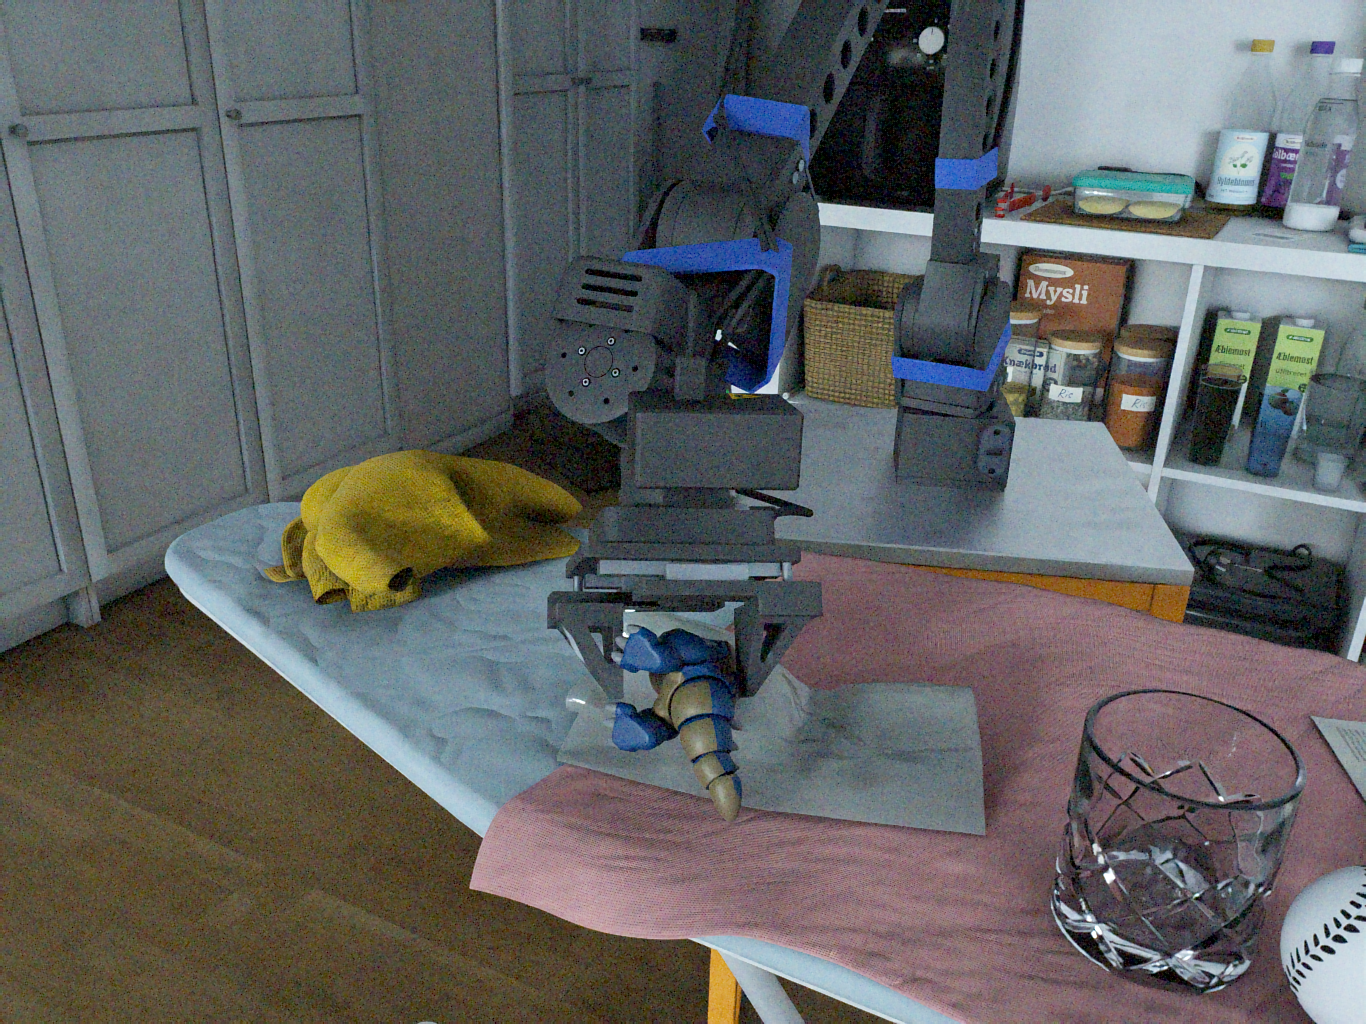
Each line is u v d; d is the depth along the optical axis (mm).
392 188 3025
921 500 998
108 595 2572
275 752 2077
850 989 478
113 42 2242
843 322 2130
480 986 1590
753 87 5025
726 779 520
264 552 824
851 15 629
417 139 3071
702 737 525
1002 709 655
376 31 2859
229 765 2039
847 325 2125
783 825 557
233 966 1613
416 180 3101
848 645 716
